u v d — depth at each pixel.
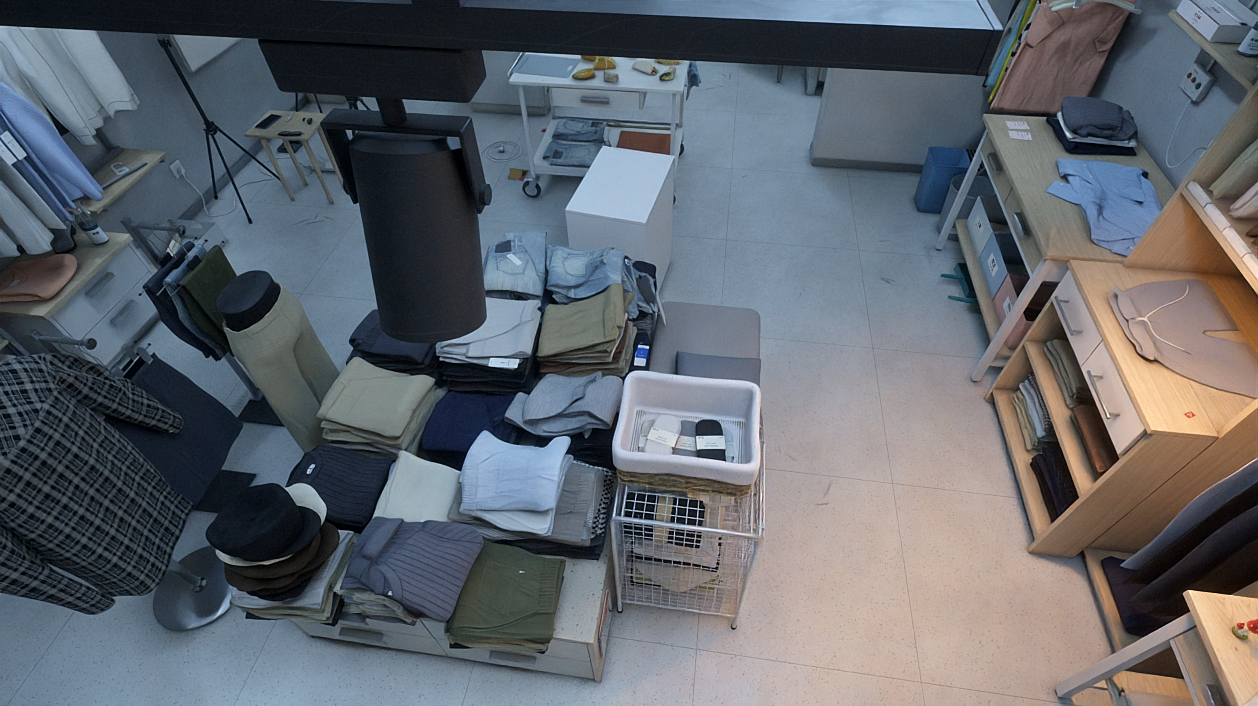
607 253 2.584
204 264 2.486
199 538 2.643
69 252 3.114
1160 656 2.127
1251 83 2.191
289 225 4.071
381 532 1.839
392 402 2.268
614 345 2.345
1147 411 1.950
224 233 4.023
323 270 3.772
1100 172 2.863
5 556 1.673
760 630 2.369
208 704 2.226
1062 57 3.281
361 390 2.318
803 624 2.382
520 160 4.550
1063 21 3.154
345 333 3.423
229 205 4.226
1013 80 3.408
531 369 2.555
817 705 2.200
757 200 4.189
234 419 2.757
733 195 4.230
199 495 2.587
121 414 2.118
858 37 0.281
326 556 1.836
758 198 4.204
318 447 2.258
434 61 0.319
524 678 2.269
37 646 2.363
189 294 2.455
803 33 0.283
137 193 3.732
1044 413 2.657
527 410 2.255
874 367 3.217
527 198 4.237
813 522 2.656
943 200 3.982
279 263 3.820
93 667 2.312
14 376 1.727
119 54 3.539
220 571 2.531
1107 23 3.141
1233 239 1.914
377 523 1.983
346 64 0.327
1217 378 2.024
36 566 1.749
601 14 0.290
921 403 3.062
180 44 3.572
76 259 3.093
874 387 3.131
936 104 4.024
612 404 2.184
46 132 2.703
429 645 2.212
